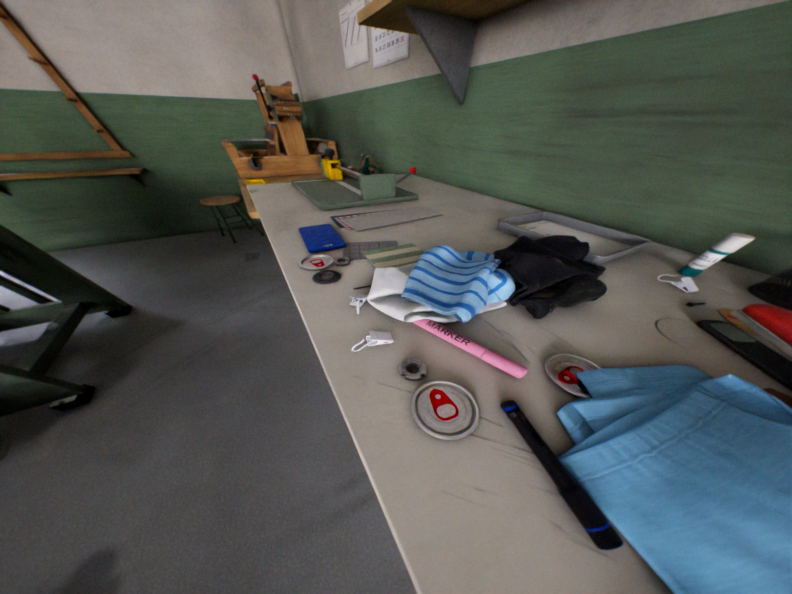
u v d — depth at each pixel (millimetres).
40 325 1336
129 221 2154
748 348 257
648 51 414
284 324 1369
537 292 350
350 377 229
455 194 828
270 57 1778
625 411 193
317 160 1791
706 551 127
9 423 907
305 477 782
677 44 387
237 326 1351
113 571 615
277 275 1802
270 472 792
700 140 407
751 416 179
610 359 251
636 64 431
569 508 153
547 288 353
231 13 1563
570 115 542
